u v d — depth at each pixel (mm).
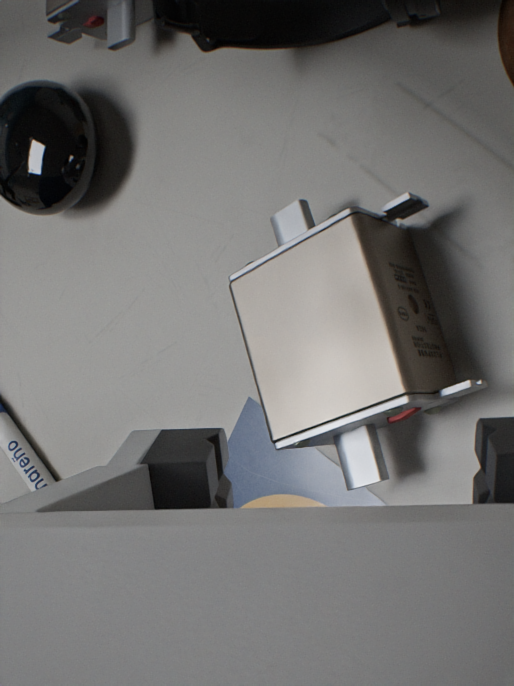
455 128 174
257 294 193
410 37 177
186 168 241
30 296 312
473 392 184
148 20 242
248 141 221
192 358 251
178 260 249
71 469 308
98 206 274
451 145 176
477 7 162
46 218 298
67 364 300
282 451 230
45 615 53
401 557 54
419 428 196
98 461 294
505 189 168
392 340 167
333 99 197
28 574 59
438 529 56
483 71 165
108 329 280
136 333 269
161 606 52
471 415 185
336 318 177
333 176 202
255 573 55
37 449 323
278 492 233
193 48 230
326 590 51
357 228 169
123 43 232
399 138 186
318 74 199
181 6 184
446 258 183
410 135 183
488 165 170
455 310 183
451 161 177
